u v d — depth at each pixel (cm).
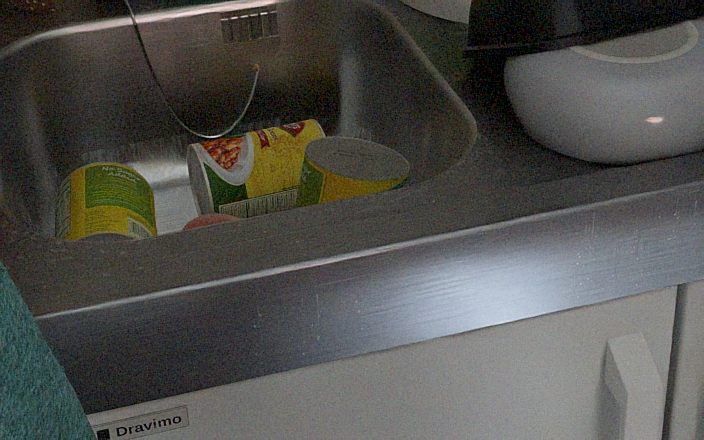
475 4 96.0
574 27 88.4
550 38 88.4
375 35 110.4
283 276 77.7
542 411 90.0
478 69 99.4
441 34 104.6
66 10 111.1
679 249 85.7
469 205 82.4
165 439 81.8
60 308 75.0
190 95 114.0
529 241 81.8
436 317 82.6
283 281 77.9
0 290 52.6
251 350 79.7
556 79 86.5
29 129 108.5
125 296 75.7
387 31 108.1
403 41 104.7
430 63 100.5
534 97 87.5
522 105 88.7
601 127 85.1
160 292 76.0
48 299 75.8
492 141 90.4
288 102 116.8
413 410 86.5
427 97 100.7
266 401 82.6
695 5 91.7
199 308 77.1
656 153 86.0
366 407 85.2
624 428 88.3
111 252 80.9
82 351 76.3
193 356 78.7
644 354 88.0
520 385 88.2
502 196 83.1
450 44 103.1
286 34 114.0
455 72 99.1
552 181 84.3
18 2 111.0
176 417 81.0
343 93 115.5
